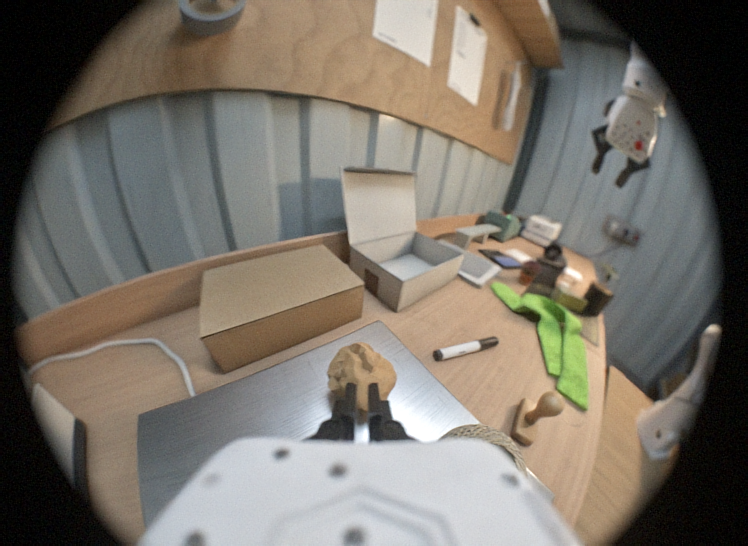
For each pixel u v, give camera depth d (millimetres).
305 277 311
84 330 182
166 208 274
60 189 115
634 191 607
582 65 523
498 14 373
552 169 986
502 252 732
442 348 314
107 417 127
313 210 471
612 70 389
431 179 670
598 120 631
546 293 492
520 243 886
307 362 211
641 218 606
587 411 204
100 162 163
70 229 154
